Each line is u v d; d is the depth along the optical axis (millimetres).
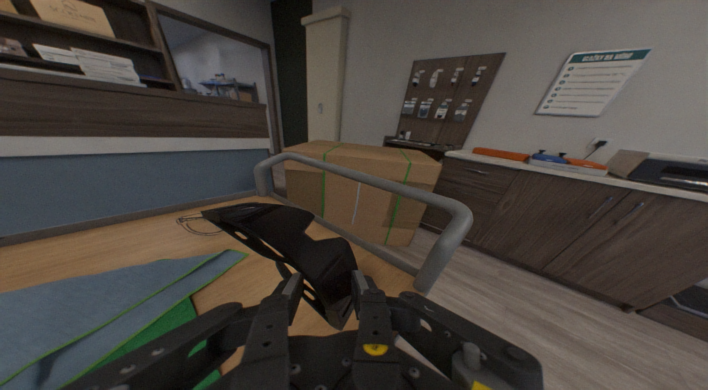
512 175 1101
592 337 887
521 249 1220
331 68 2088
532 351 800
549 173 985
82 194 899
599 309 1045
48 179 813
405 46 1644
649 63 987
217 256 275
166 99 931
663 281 898
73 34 1512
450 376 71
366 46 1850
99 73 778
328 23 1907
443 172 1339
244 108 1187
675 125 1009
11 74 641
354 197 1169
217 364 74
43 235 274
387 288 255
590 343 859
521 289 1124
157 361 55
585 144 1227
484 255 1404
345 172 365
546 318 957
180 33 3812
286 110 3003
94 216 961
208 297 217
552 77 1205
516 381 55
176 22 3300
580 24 1069
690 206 775
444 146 1738
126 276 222
